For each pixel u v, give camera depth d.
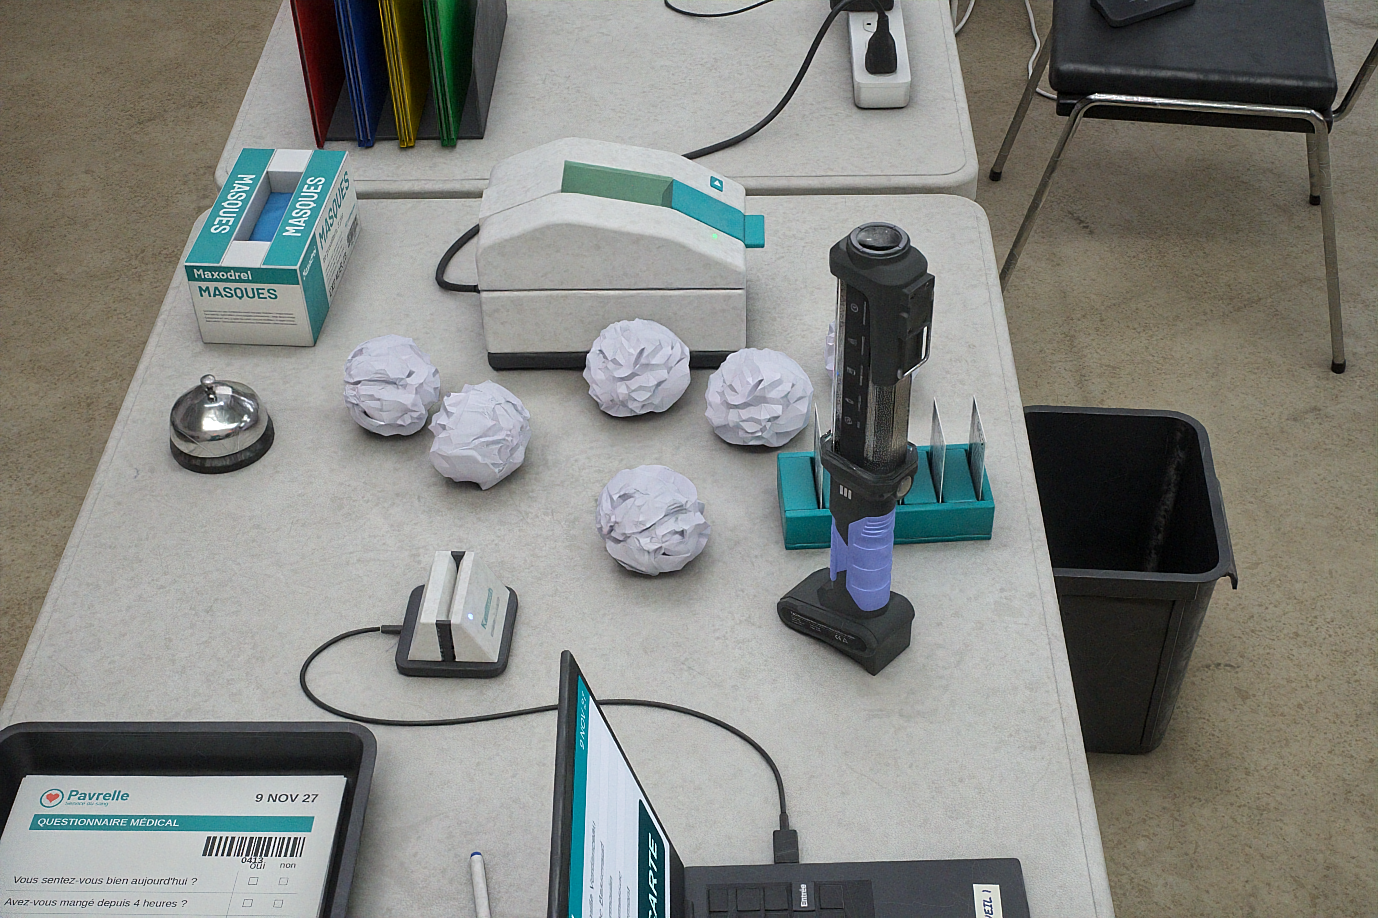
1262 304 2.836
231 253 1.558
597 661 1.310
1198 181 3.099
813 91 1.904
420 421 1.496
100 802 1.206
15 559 2.474
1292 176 3.104
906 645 1.309
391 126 1.862
